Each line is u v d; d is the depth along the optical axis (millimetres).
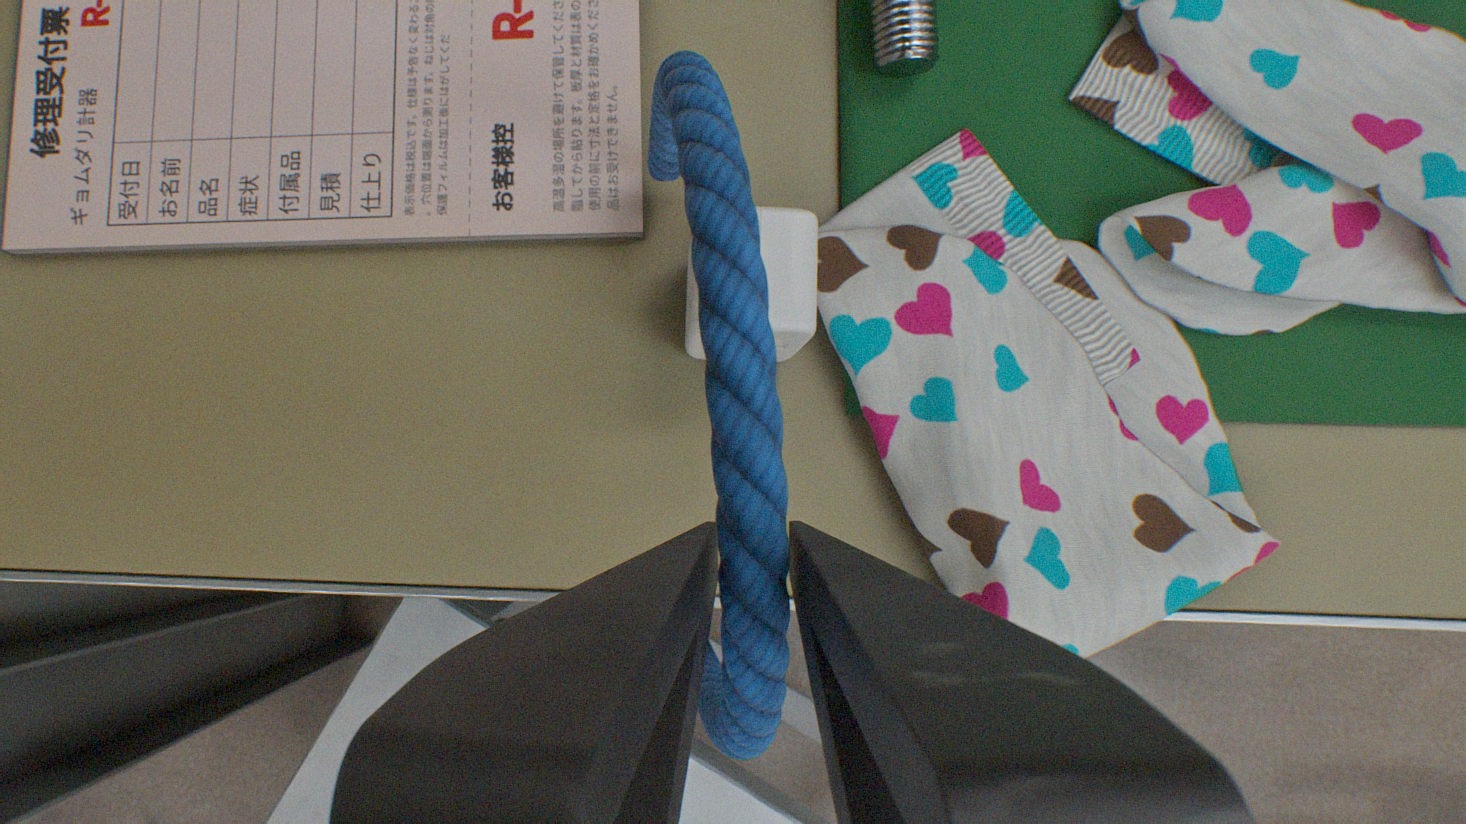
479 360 273
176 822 1159
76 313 282
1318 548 251
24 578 272
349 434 272
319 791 370
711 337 127
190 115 282
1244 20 258
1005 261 260
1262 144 262
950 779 66
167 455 275
